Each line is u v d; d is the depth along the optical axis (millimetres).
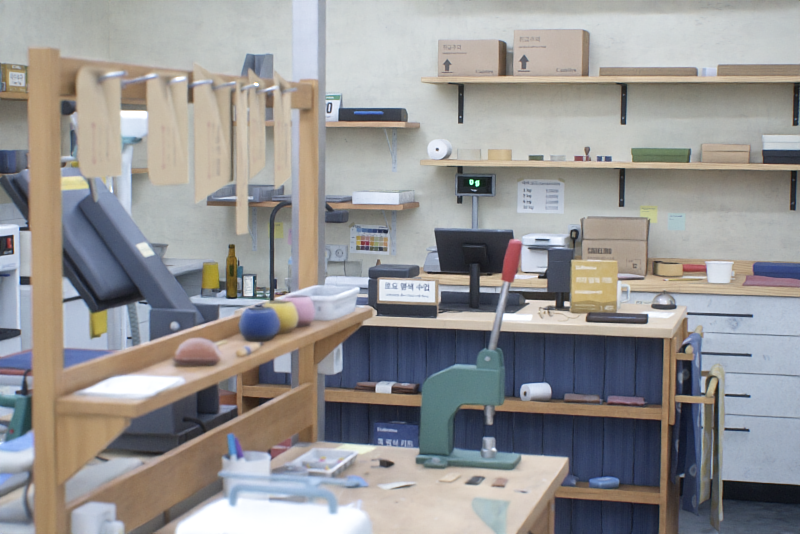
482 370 3039
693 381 4547
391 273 4900
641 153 6329
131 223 3008
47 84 2064
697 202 6511
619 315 4708
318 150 3276
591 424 4728
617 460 4717
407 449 3209
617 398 4623
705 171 6491
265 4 6936
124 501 2336
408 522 2608
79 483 2518
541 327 4580
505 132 6700
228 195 6973
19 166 6130
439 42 6480
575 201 6647
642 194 6569
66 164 6767
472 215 6617
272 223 4946
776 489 6040
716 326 5983
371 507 2710
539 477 2958
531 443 4783
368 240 6906
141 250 2963
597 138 6598
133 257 2941
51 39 6595
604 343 4695
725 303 5966
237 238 7071
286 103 2948
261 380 5000
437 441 3076
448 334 4822
